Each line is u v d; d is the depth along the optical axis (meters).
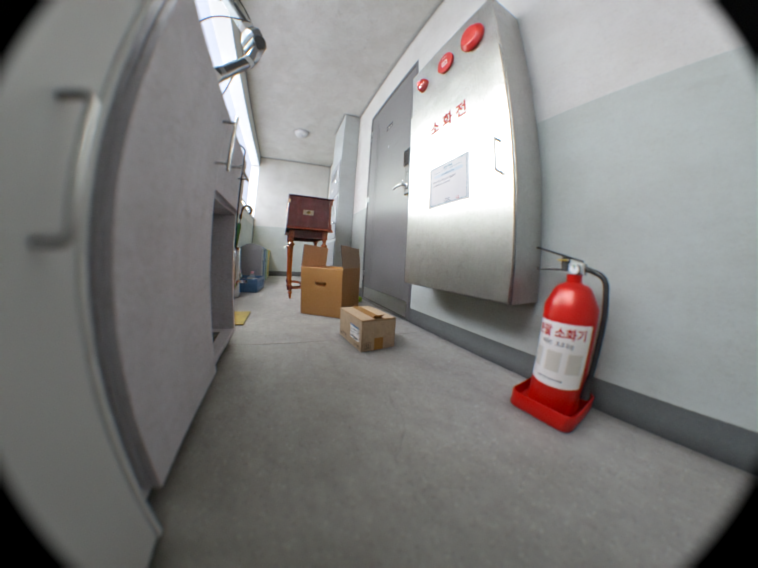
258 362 0.748
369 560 0.185
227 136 0.546
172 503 0.201
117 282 0.182
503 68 0.581
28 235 0.071
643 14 0.257
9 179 0.052
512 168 0.601
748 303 0.183
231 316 0.886
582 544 0.158
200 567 0.132
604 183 0.482
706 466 0.173
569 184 0.583
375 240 2.091
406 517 0.254
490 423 0.482
